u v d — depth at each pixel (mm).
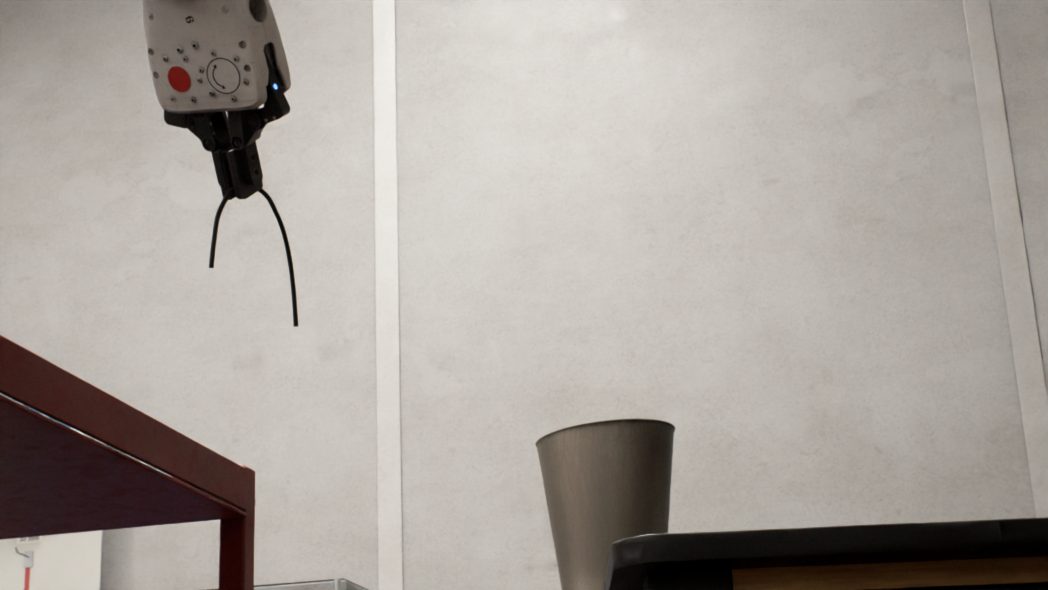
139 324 3711
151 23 1256
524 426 3407
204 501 1484
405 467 3445
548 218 3539
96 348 3720
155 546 3532
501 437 3412
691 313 3392
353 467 3474
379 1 3814
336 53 3803
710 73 3549
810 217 3392
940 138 3375
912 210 3342
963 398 3200
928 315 3267
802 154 3439
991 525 1275
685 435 3315
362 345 3556
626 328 3417
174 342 3674
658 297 3421
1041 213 3274
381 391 3509
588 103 3601
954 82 3404
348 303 3596
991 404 3183
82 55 3982
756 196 3436
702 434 3307
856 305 3310
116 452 1313
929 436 3193
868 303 3305
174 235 3760
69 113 3939
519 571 3314
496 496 3375
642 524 2744
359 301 3591
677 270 3429
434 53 3737
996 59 3394
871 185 3380
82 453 1304
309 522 3460
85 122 3919
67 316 3765
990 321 3233
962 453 3168
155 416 3629
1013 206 3290
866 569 1316
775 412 3284
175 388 3638
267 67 1248
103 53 3968
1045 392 3161
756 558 1278
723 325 3367
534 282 3501
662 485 2781
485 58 3700
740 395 3313
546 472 2854
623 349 3405
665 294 3419
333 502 3461
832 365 3284
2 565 3553
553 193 3555
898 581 1312
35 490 1419
